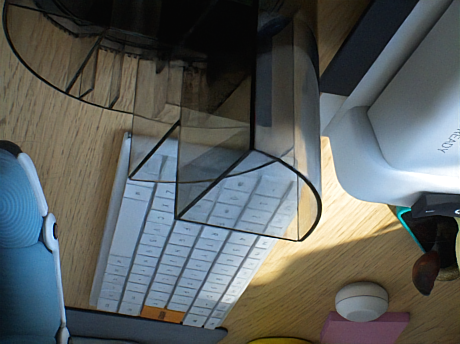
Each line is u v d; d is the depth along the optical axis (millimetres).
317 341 967
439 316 899
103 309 825
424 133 438
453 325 927
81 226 696
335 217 683
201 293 766
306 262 763
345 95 471
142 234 668
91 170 614
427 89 424
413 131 442
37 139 575
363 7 460
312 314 885
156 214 636
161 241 676
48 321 189
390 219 688
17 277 185
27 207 179
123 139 562
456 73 402
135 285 762
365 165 472
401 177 474
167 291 768
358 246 734
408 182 477
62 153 592
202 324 838
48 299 189
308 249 738
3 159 175
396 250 743
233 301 789
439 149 449
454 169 469
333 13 464
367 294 791
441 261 739
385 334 914
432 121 429
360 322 877
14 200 175
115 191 618
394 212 677
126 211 635
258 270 778
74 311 868
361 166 474
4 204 175
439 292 835
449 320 911
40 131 566
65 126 561
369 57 441
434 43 414
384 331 904
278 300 847
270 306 863
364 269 779
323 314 886
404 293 835
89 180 627
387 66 448
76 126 561
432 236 692
